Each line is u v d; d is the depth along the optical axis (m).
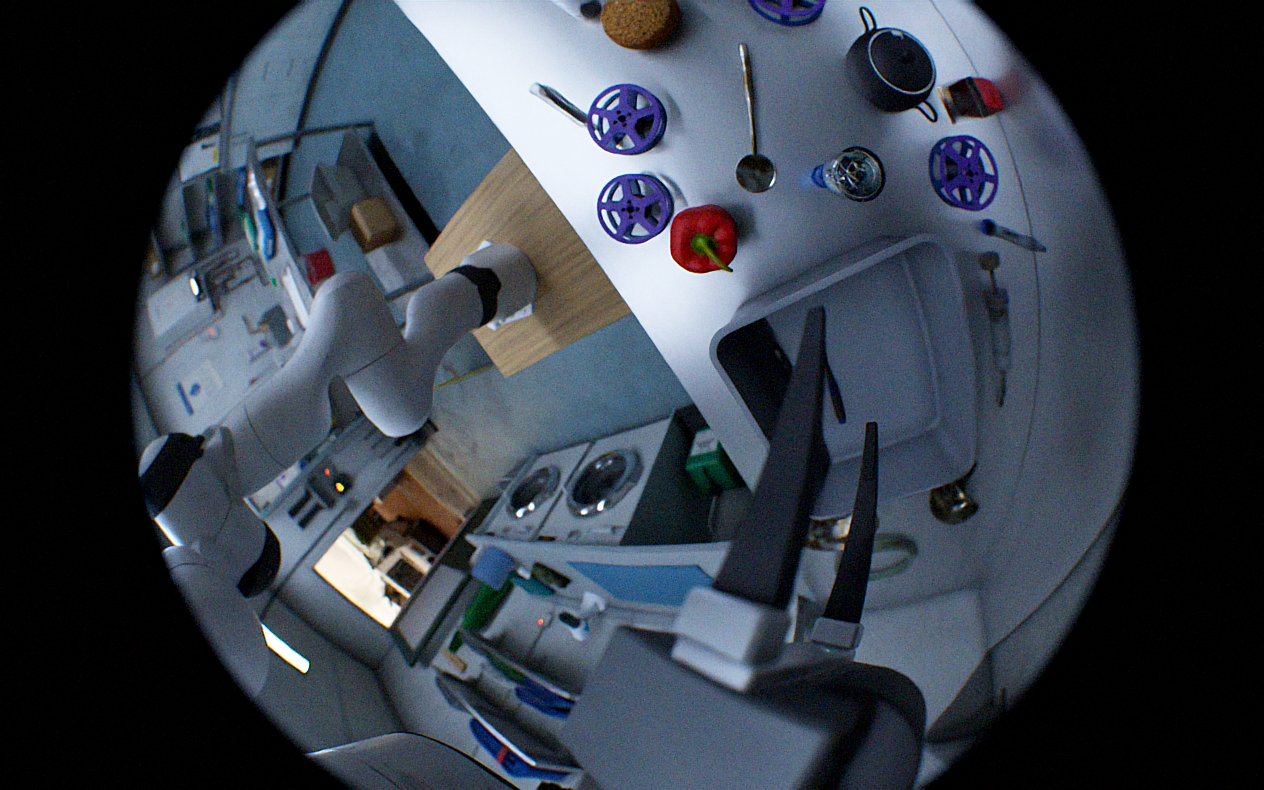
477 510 3.460
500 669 1.125
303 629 1.269
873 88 0.180
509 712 1.040
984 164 0.183
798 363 0.092
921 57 0.123
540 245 0.558
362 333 0.310
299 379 0.251
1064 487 0.186
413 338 0.412
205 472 0.121
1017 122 0.110
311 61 0.830
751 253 0.376
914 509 0.497
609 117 0.304
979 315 0.283
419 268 1.543
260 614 0.845
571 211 0.420
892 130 0.224
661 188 0.363
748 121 0.285
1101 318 0.096
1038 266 0.196
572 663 1.275
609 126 0.311
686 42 0.244
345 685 1.037
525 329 0.686
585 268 0.557
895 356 0.367
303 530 1.840
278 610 1.144
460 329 0.466
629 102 0.308
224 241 1.494
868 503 0.115
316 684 0.757
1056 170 0.092
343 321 0.289
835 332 0.386
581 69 0.295
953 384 0.296
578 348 1.738
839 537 0.567
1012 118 0.114
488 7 0.243
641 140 0.312
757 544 0.061
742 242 0.372
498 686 1.267
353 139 1.154
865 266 0.243
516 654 1.470
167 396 0.838
